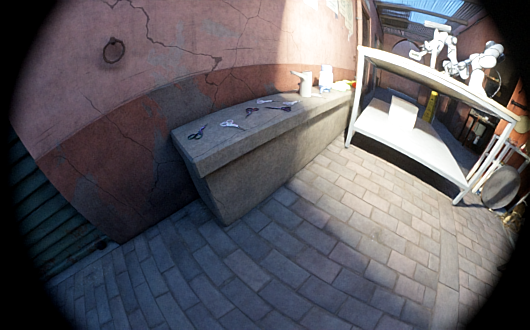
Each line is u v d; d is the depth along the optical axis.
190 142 0.440
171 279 0.384
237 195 0.606
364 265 0.431
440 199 0.573
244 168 0.570
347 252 0.506
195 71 0.504
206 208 0.739
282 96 0.824
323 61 1.137
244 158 0.548
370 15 1.819
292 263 0.503
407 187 0.752
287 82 0.917
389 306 0.225
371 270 0.398
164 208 0.626
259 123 0.527
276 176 0.770
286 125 0.597
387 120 1.170
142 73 0.342
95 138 0.272
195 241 0.572
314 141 0.942
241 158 0.537
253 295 0.385
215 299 0.353
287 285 0.422
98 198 0.317
